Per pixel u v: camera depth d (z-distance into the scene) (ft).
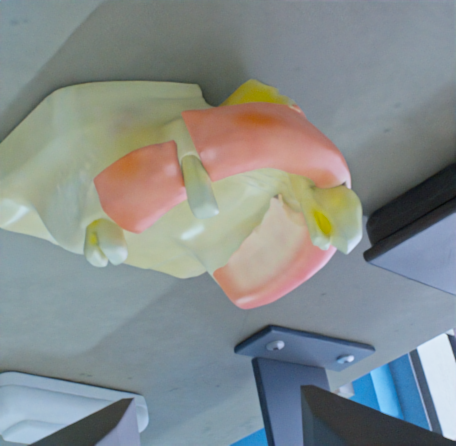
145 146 0.566
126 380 1.133
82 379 1.105
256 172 0.645
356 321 1.089
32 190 0.633
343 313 1.061
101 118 0.598
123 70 0.623
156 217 0.575
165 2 0.573
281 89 0.671
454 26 0.641
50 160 0.609
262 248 0.683
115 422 0.300
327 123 0.719
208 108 0.581
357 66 0.662
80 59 0.606
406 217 0.818
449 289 0.914
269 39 0.620
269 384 1.093
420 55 0.663
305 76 0.662
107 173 0.571
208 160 0.554
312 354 1.132
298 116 0.599
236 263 0.702
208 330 1.039
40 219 0.680
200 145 0.554
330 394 0.322
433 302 1.077
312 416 0.293
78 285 0.889
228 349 1.099
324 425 0.276
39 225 0.688
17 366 1.038
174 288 0.930
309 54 0.641
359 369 1.242
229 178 0.654
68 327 0.969
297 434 1.080
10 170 0.641
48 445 0.273
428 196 0.806
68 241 0.598
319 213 0.612
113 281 0.894
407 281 1.012
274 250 0.673
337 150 0.598
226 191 0.670
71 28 0.579
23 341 0.981
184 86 0.638
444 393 6.153
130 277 0.892
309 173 0.593
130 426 0.327
